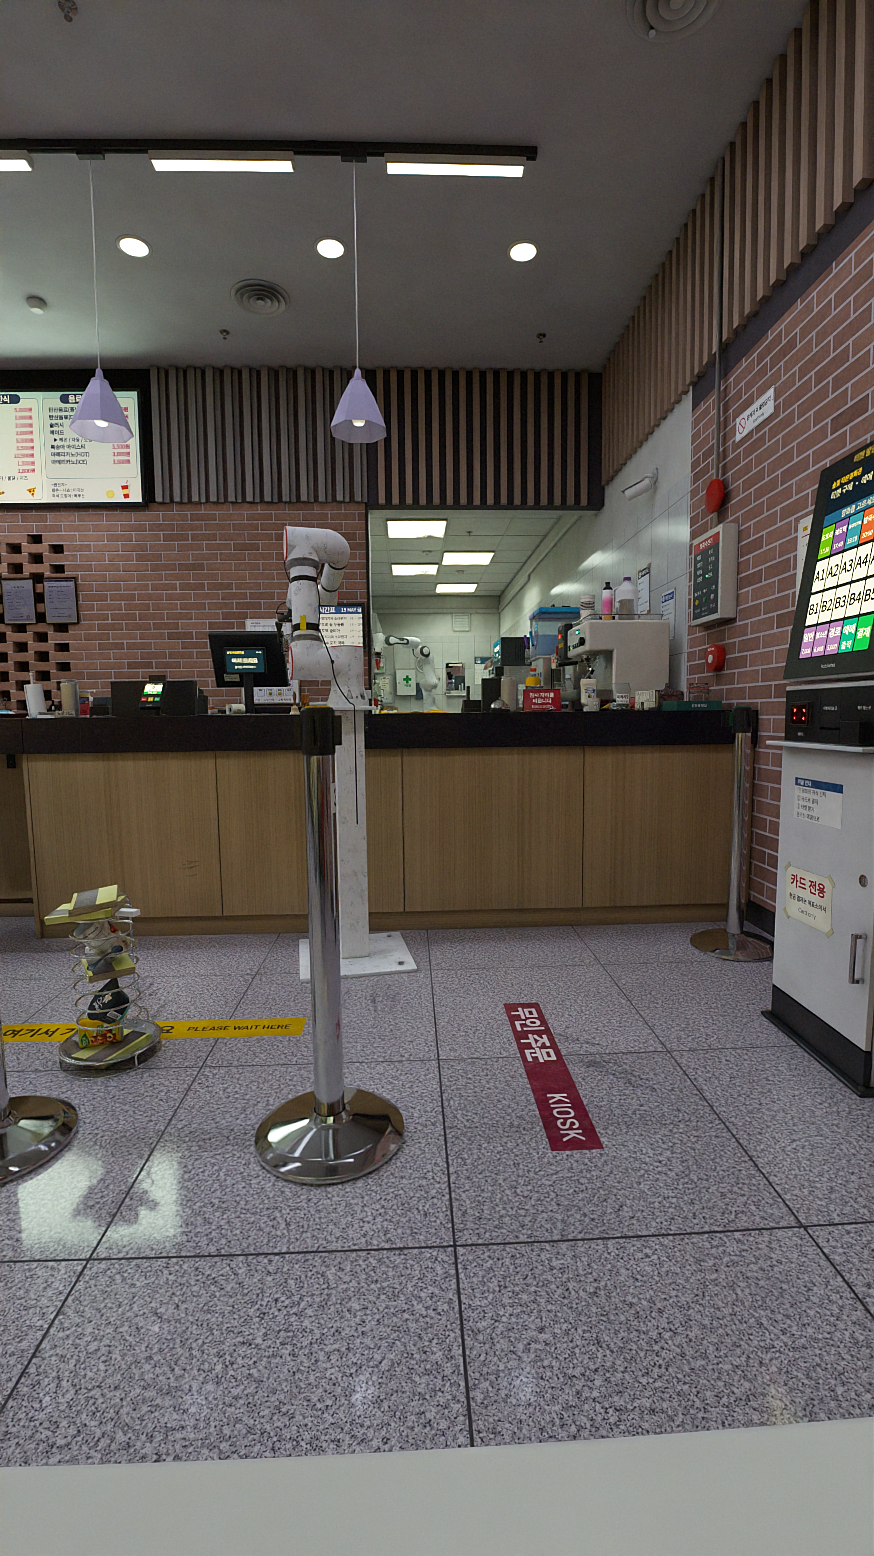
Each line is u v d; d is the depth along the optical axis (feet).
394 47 7.562
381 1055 5.683
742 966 7.556
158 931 8.845
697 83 8.028
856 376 6.715
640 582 13.152
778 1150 4.360
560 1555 0.360
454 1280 3.387
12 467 14.616
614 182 9.614
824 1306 3.185
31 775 8.516
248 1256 3.550
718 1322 3.117
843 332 6.892
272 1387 2.835
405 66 7.799
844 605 5.210
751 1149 4.377
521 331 13.489
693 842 9.006
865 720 4.932
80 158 8.793
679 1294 3.278
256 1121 4.761
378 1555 0.362
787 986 5.999
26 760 8.494
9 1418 2.692
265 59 7.677
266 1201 3.963
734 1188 4.017
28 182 9.407
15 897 9.708
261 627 15.394
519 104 8.327
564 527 19.130
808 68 7.091
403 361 14.612
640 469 13.054
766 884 8.672
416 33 7.400
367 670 15.622
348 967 7.578
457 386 15.068
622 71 7.876
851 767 5.081
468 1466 0.407
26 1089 5.178
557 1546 0.365
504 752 8.765
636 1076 5.298
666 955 7.939
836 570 5.374
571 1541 0.367
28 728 8.391
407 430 14.991
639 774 8.877
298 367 14.729
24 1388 2.820
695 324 10.135
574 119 8.550
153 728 8.463
